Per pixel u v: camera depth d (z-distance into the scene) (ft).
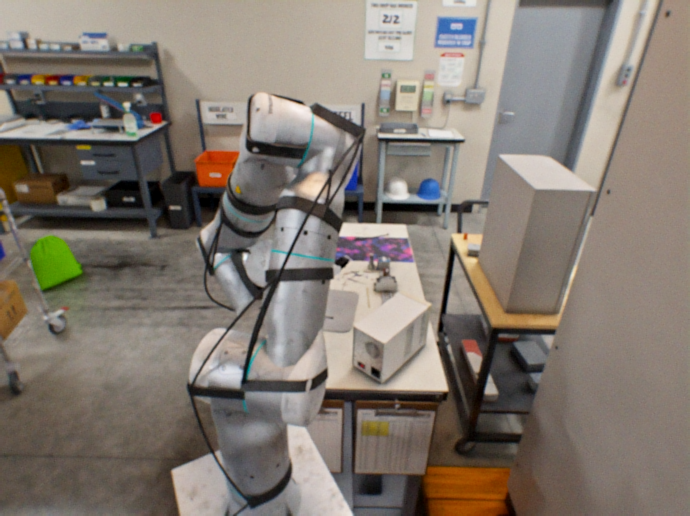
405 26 12.162
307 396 2.025
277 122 2.049
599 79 12.768
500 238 5.578
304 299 2.084
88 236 12.732
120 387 7.558
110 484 5.985
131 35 12.385
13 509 5.657
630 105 3.173
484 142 13.719
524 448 4.881
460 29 12.180
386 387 3.887
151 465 6.251
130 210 12.882
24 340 8.603
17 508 5.670
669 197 2.766
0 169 13.138
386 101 13.035
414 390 3.871
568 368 3.963
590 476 3.572
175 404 7.248
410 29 12.196
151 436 6.685
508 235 5.303
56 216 13.959
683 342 2.623
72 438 6.626
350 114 13.112
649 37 12.146
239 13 12.076
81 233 12.899
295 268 2.074
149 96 13.191
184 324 9.151
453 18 12.051
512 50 12.897
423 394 3.856
